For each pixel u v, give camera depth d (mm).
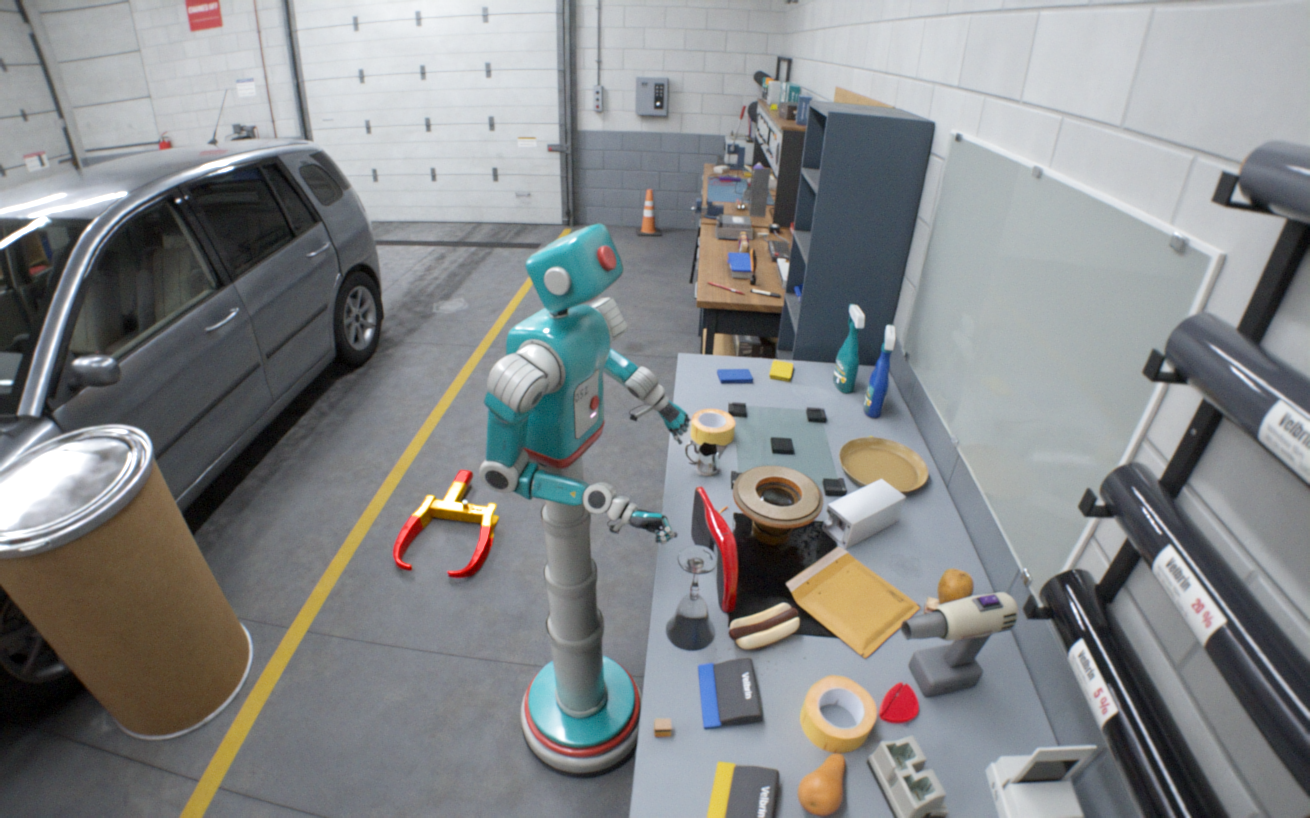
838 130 1782
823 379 2038
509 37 5686
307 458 3033
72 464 1492
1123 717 673
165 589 1571
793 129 3305
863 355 2180
